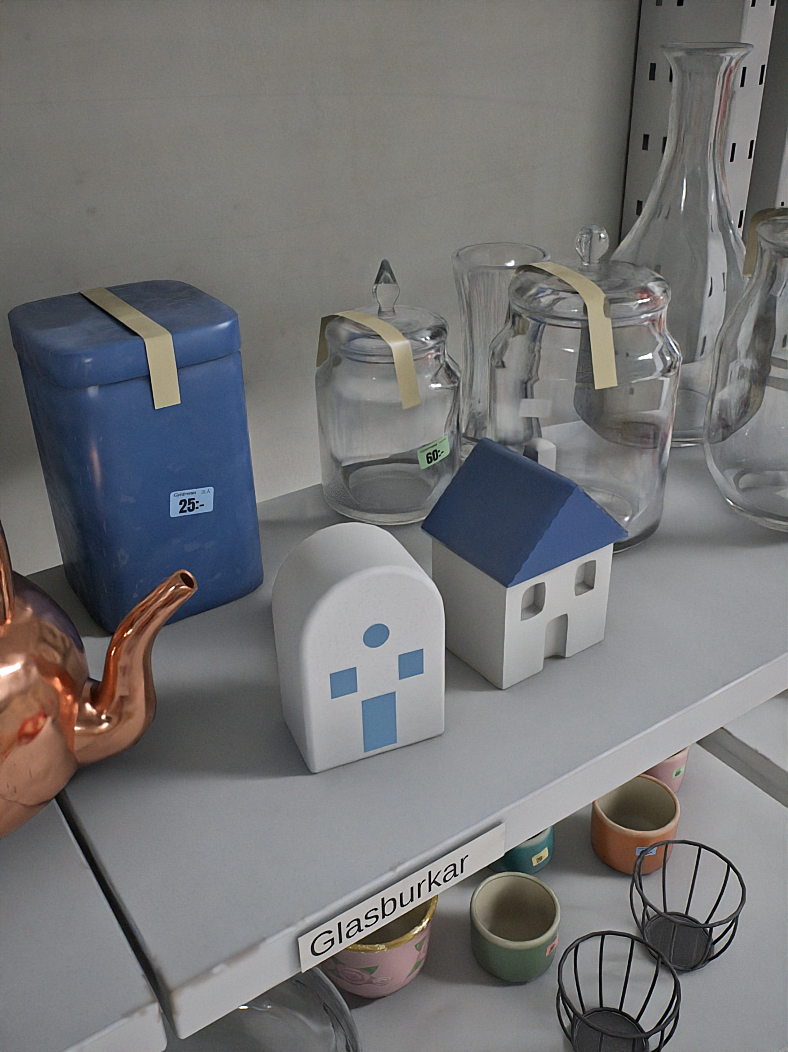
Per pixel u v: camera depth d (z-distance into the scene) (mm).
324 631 362
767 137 754
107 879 352
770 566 520
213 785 390
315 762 389
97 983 314
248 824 371
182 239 611
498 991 738
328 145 641
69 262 578
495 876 771
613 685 438
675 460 634
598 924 788
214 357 440
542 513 405
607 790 412
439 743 408
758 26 677
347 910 344
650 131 760
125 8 541
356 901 345
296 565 378
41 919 336
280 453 716
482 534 419
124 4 540
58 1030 301
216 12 568
